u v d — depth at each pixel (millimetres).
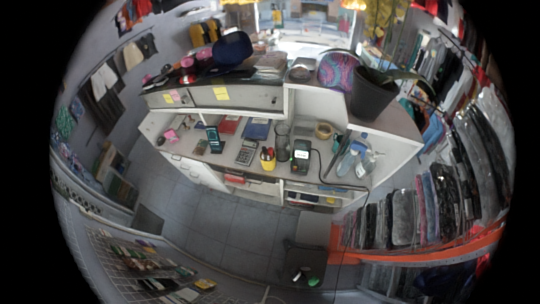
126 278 164
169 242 1067
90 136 767
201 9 2008
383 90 248
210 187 1363
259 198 1326
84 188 396
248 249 1153
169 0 349
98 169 892
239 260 1088
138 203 1294
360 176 651
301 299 706
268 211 1360
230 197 1433
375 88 256
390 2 130
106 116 1061
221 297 508
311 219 1038
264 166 678
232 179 1079
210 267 942
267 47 3257
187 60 497
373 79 281
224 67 477
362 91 293
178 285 388
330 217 1039
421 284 260
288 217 1327
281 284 966
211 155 765
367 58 2793
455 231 141
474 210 78
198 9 1921
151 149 1799
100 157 1012
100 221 326
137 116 1846
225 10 3119
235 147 792
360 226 680
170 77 537
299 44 4249
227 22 3578
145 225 1144
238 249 1148
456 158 175
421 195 304
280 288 896
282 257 1116
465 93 482
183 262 786
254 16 3437
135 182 1462
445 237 152
